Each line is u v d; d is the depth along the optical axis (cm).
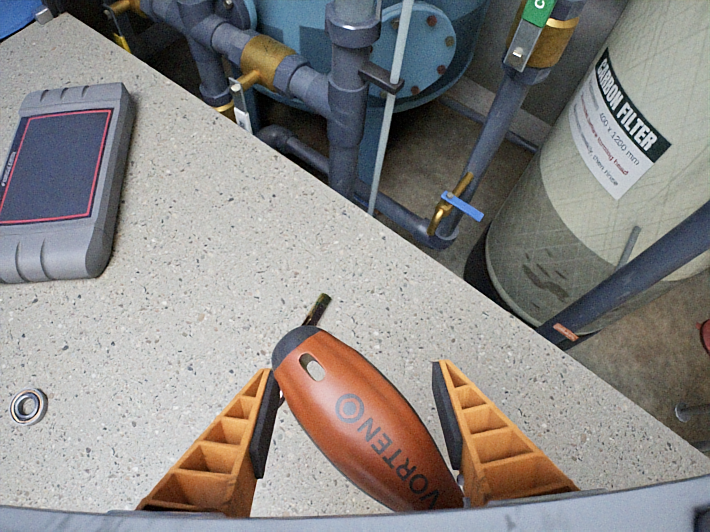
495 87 142.5
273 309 38.1
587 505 5.1
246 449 9.7
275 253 40.5
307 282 39.4
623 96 54.7
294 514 31.0
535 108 138.5
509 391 36.1
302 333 11.9
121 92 43.5
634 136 54.9
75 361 34.7
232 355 36.0
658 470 33.6
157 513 7.7
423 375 36.3
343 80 56.3
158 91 48.9
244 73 67.2
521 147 137.9
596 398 36.2
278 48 63.6
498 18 123.6
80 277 36.4
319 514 31.1
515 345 38.0
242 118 69.1
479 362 37.1
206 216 41.8
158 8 70.8
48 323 36.0
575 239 73.7
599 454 34.1
